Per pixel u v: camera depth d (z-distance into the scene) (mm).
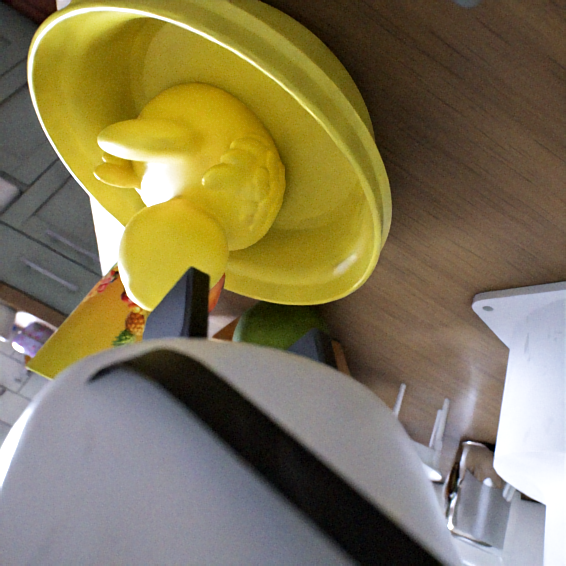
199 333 68
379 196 120
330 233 186
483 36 112
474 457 393
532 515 497
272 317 261
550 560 153
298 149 164
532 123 126
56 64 131
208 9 96
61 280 1065
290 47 97
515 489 370
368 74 135
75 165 172
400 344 295
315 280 185
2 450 1385
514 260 178
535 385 168
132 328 263
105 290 273
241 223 163
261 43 95
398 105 140
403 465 56
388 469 52
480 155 143
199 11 94
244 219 160
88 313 262
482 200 159
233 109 148
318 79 100
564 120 122
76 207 1198
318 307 300
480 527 358
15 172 1161
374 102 143
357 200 170
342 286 166
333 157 160
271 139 163
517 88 120
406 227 189
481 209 162
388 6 115
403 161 159
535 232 161
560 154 131
